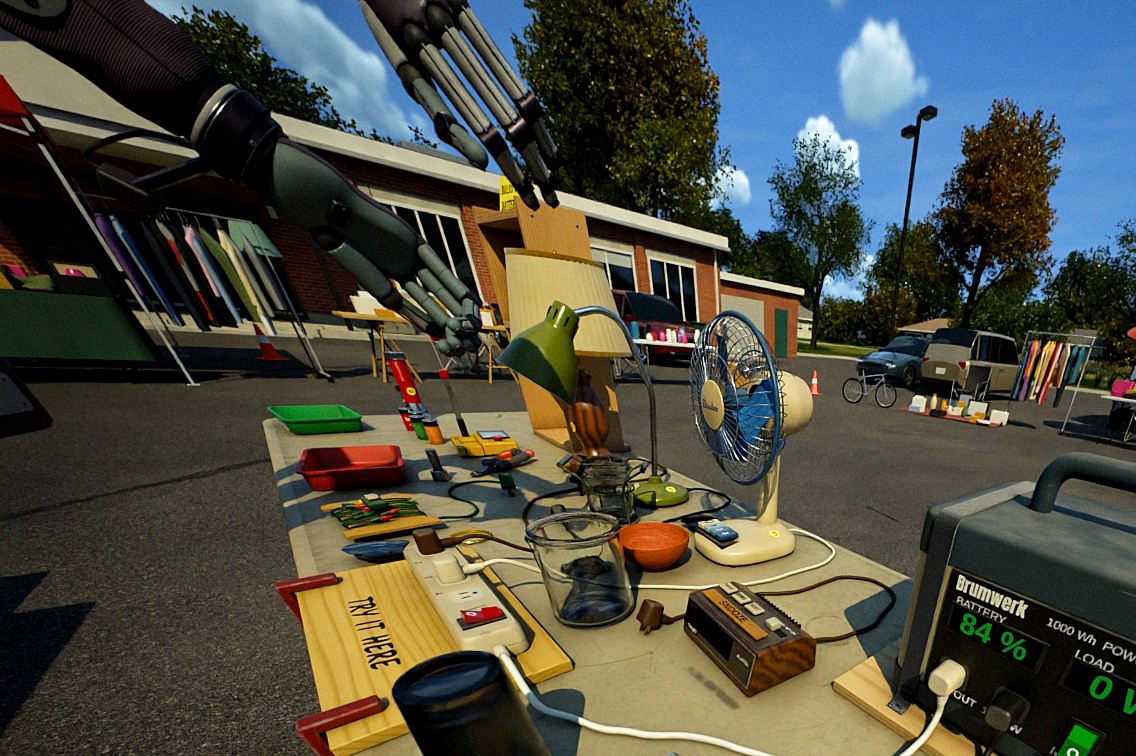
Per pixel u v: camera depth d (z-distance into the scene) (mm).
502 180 1114
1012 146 25232
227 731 1269
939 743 456
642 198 22017
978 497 434
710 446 778
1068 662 356
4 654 1427
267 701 1372
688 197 23028
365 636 509
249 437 3547
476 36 337
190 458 3036
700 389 695
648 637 585
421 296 467
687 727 461
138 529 2170
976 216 28640
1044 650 366
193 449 3190
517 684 458
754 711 490
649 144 19412
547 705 468
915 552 2890
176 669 1445
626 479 835
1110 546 358
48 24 281
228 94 331
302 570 640
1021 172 25832
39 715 1254
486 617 490
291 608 569
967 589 396
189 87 318
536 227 1019
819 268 30519
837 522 3222
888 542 2991
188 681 1408
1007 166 26061
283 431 1201
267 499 2603
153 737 1231
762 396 662
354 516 738
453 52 333
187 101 321
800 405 734
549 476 1101
